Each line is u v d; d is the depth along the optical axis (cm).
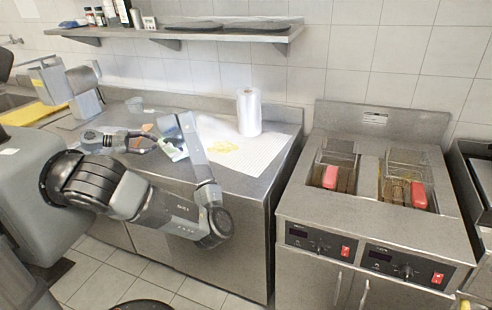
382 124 134.2
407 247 83.3
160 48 166.4
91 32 144.4
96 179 57.6
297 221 96.3
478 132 122.5
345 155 129.4
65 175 58.5
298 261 106.7
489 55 107.5
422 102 125.2
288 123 155.8
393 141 134.2
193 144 95.6
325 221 93.5
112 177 59.7
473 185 96.3
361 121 137.6
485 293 88.8
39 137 62.2
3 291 57.2
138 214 63.8
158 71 176.0
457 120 123.5
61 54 203.6
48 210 60.7
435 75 118.0
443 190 103.4
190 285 170.7
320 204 100.5
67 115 183.5
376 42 120.3
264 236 117.1
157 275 177.7
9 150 57.8
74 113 170.1
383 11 113.7
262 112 158.8
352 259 94.7
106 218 167.9
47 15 189.2
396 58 120.4
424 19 109.8
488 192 97.2
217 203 85.7
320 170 124.2
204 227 75.3
